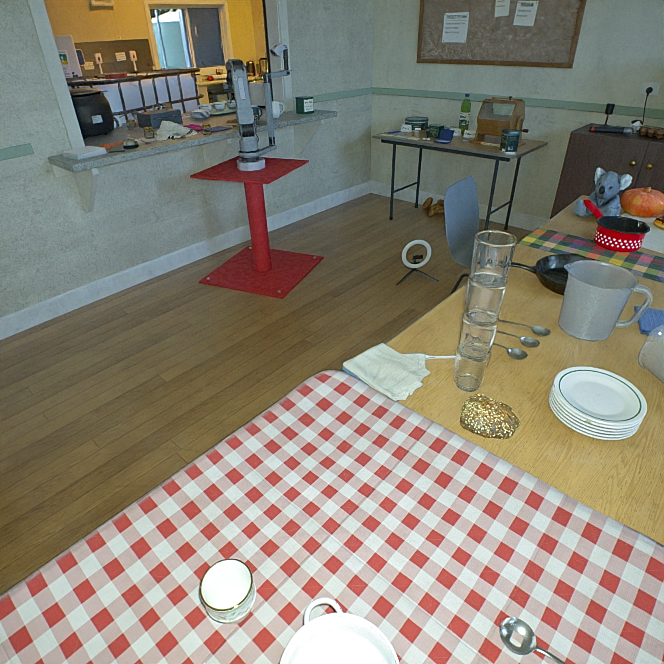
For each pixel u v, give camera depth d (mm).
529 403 924
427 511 719
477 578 626
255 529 702
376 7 3657
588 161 2719
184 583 632
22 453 1778
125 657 552
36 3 2034
